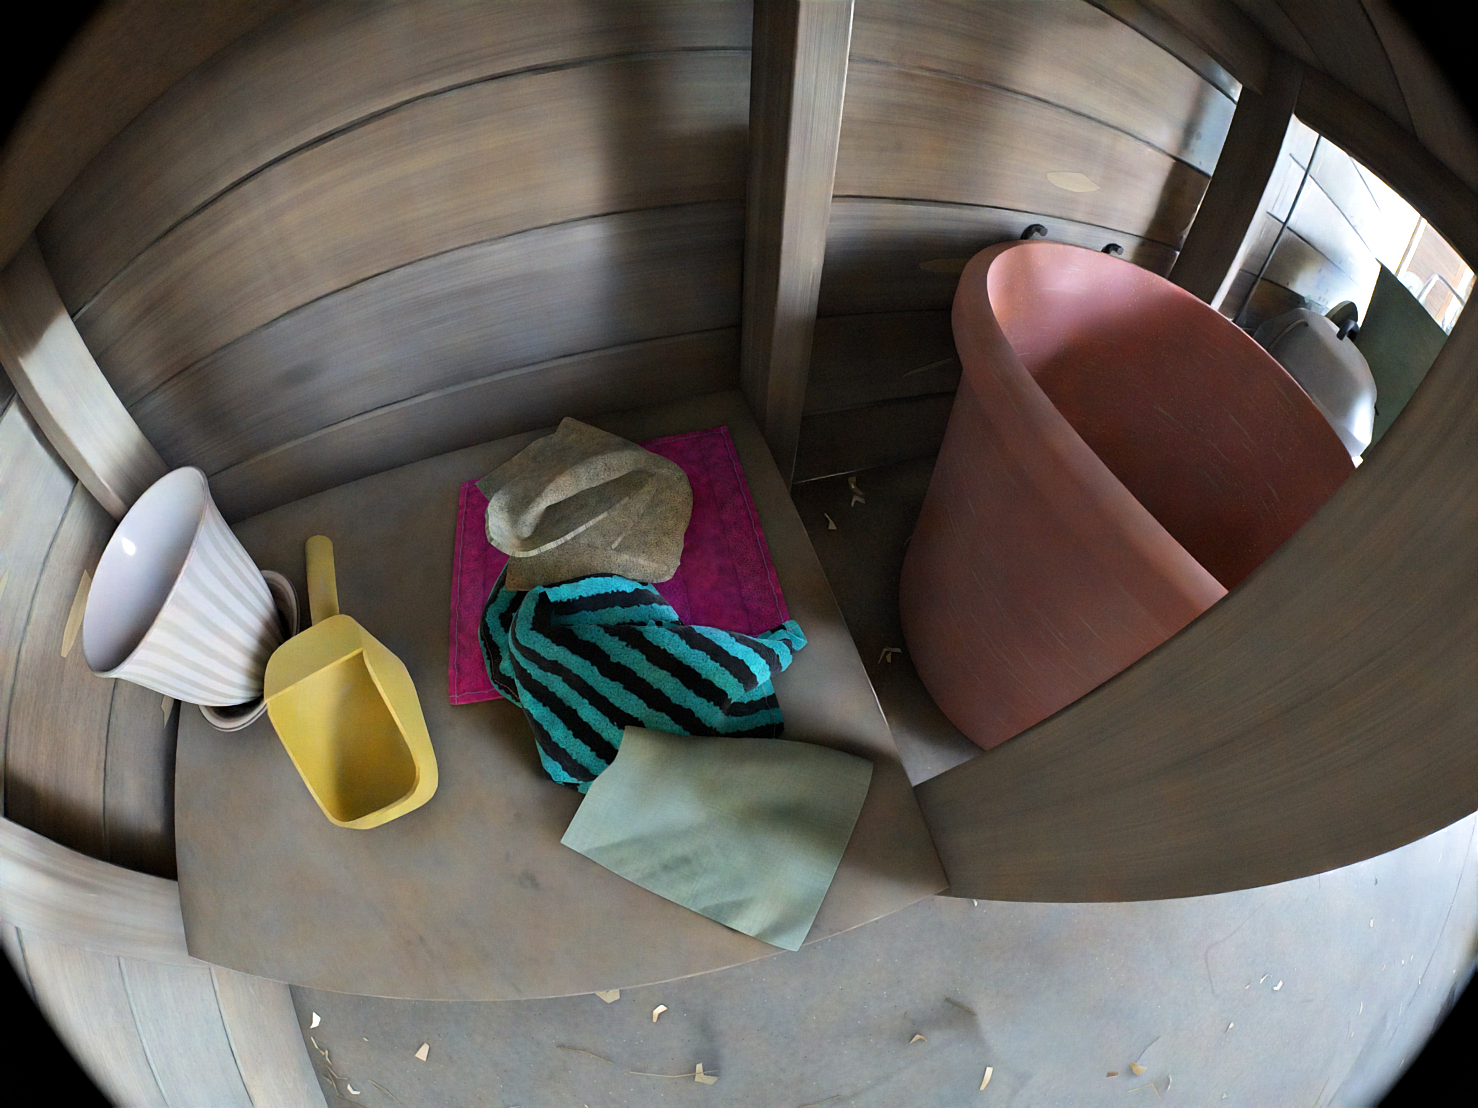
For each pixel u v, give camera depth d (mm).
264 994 249
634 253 410
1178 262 521
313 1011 290
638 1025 365
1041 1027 342
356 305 345
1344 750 56
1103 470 237
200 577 222
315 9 125
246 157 188
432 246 336
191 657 218
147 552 246
